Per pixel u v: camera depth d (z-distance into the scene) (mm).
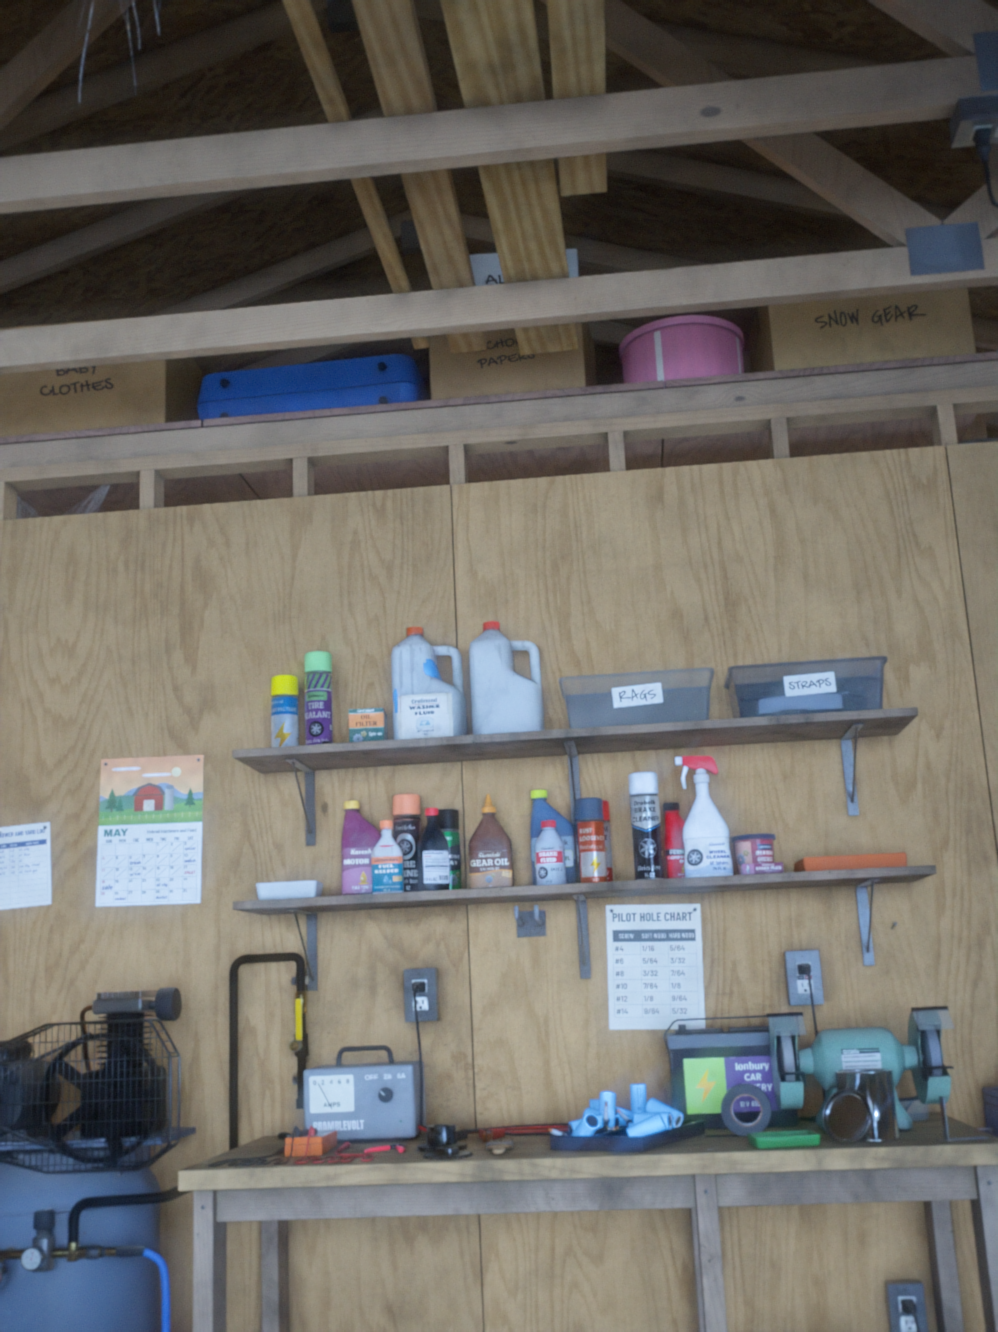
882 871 2885
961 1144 2430
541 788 3252
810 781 3189
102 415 3739
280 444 3586
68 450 3646
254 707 3371
